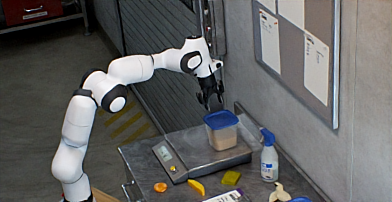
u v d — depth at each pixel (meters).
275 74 2.771
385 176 2.177
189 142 3.112
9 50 6.740
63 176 2.613
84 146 2.716
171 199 2.846
